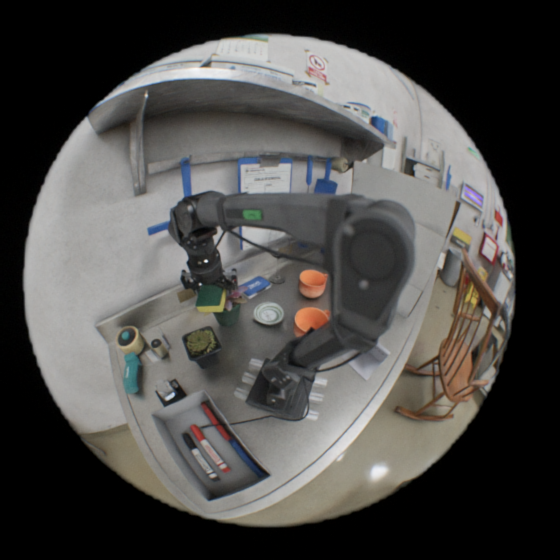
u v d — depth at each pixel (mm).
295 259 178
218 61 156
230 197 222
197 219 270
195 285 457
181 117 347
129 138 289
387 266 111
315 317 597
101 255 394
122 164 320
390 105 870
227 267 701
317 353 231
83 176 249
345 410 378
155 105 214
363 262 122
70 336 371
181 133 379
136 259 484
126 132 272
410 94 988
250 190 572
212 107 338
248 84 207
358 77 545
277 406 350
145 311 544
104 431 572
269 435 336
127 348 434
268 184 602
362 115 499
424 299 704
